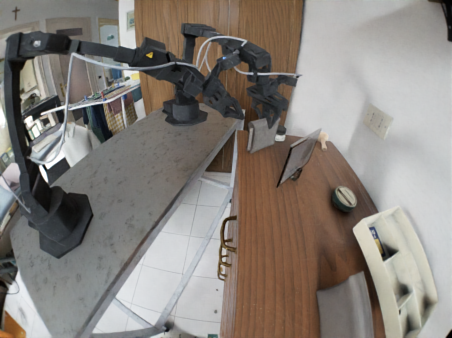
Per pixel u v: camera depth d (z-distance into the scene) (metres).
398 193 0.240
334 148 0.549
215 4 0.682
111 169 0.451
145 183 0.411
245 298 0.194
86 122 1.031
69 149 0.848
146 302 0.710
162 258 0.972
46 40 0.082
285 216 0.317
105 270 0.220
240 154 0.489
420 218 0.149
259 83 0.366
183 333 0.581
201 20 0.763
